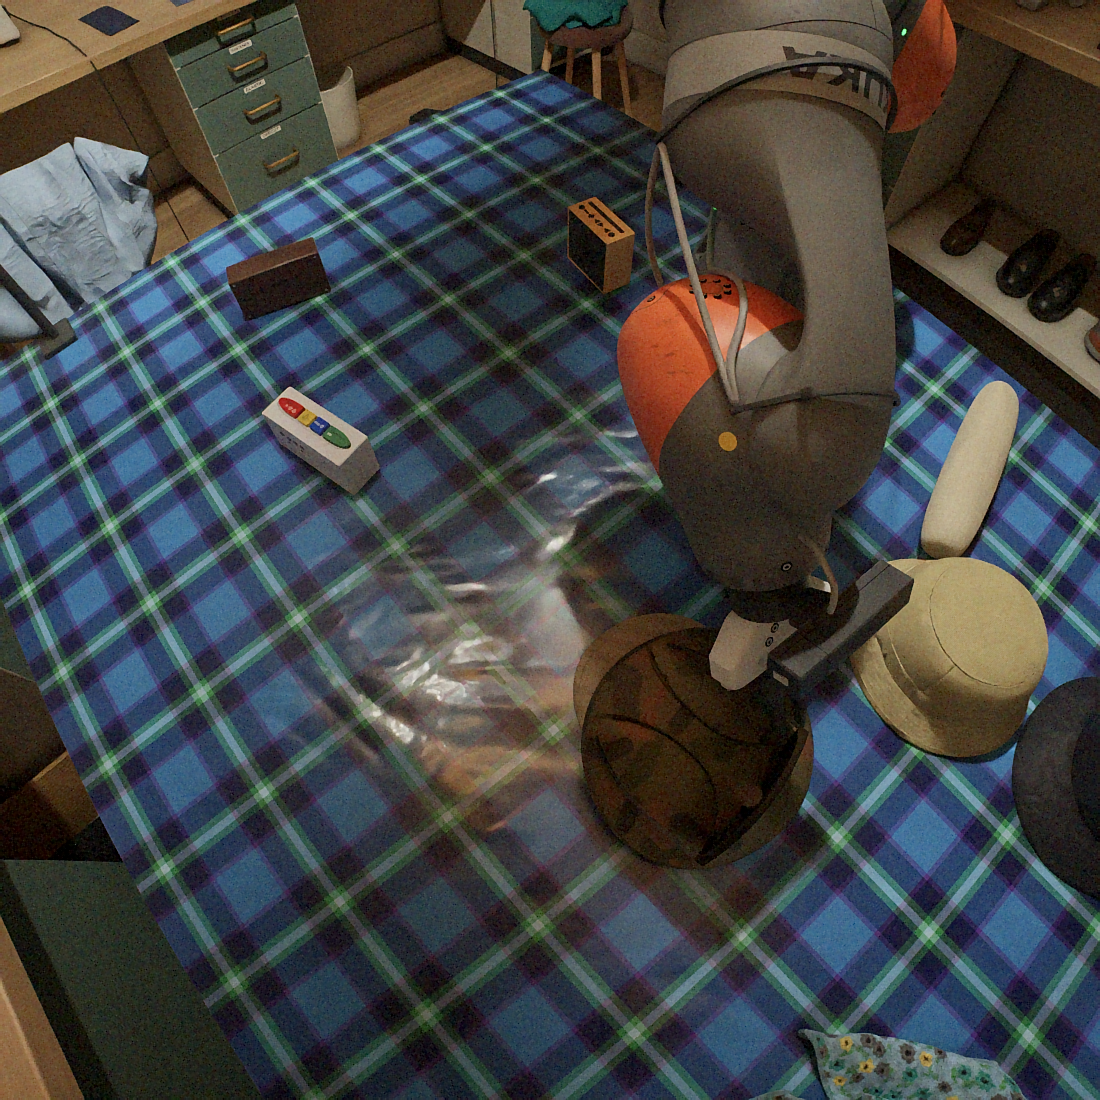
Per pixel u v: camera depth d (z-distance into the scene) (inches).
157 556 31.96
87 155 44.07
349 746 28.13
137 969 28.54
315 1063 22.70
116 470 34.19
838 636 17.32
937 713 26.46
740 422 14.49
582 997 23.88
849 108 12.82
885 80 12.73
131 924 30.84
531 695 29.05
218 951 24.40
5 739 40.95
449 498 33.11
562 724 28.52
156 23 57.59
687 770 24.19
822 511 15.33
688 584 31.12
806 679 16.81
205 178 82.73
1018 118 66.81
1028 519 32.40
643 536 32.16
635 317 16.24
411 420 35.09
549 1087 22.44
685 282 16.15
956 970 23.75
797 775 25.11
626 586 31.11
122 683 29.19
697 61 13.36
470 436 34.61
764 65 12.52
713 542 17.68
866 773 27.34
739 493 15.63
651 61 100.79
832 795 27.00
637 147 45.26
